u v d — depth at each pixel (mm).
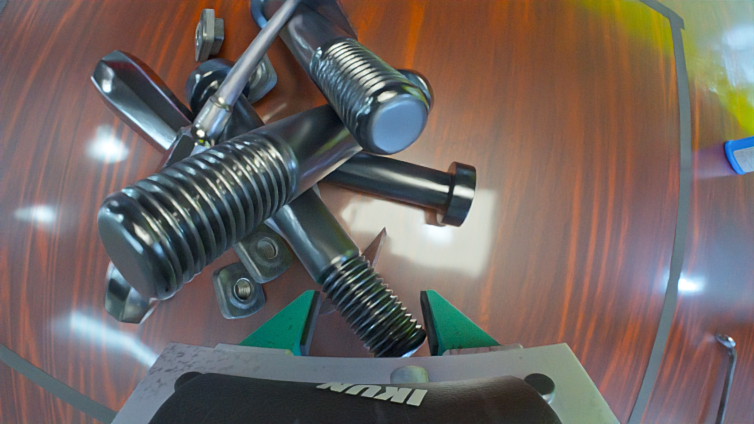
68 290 150
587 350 175
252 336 85
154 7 165
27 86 153
